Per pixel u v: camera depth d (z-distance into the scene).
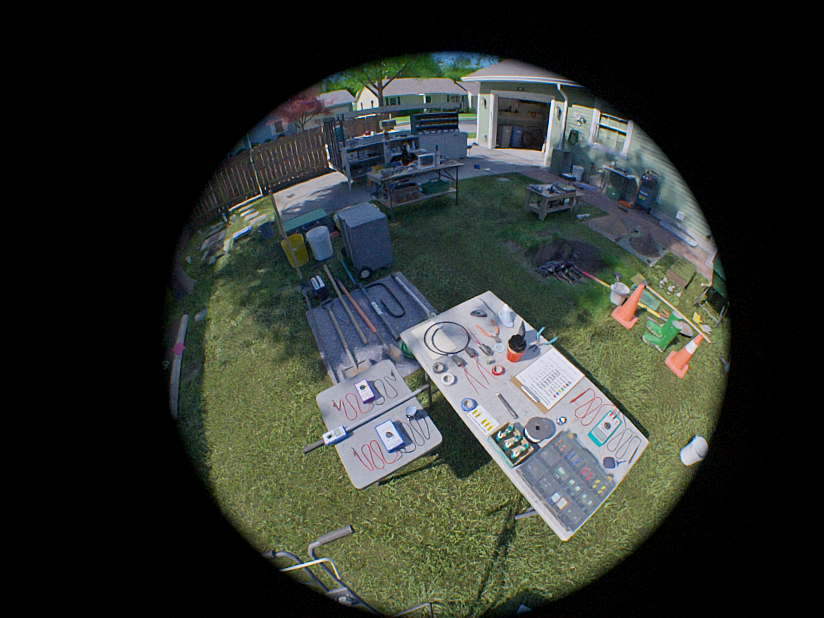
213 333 2.377
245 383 1.980
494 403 1.118
